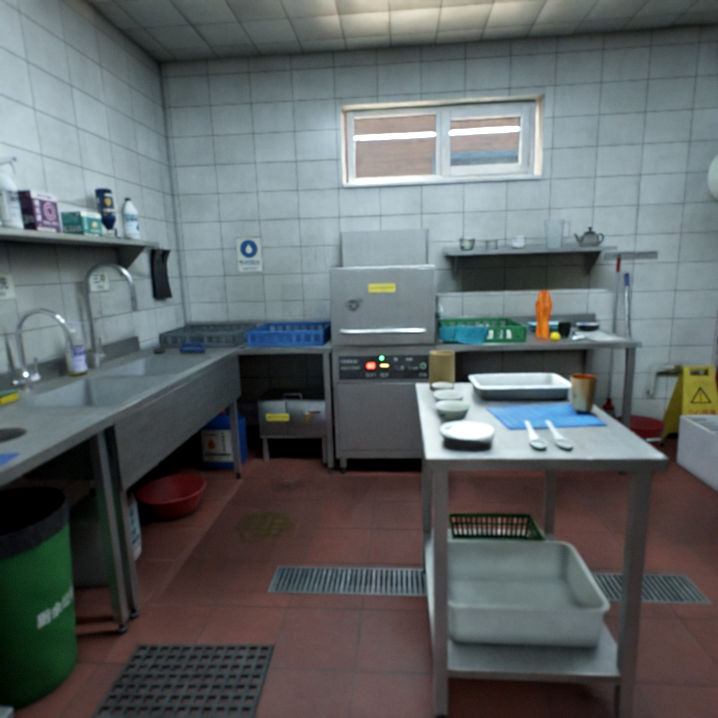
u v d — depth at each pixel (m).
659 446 3.506
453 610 1.469
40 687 1.569
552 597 1.676
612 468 1.229
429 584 1.767
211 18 2.883
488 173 3.514
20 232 1.888
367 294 2.946
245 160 3.542
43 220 2.030
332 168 3.508
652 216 3.410
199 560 2.299
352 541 2.416
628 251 3.465
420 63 3.335
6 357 2.084
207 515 2.717
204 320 3.794
